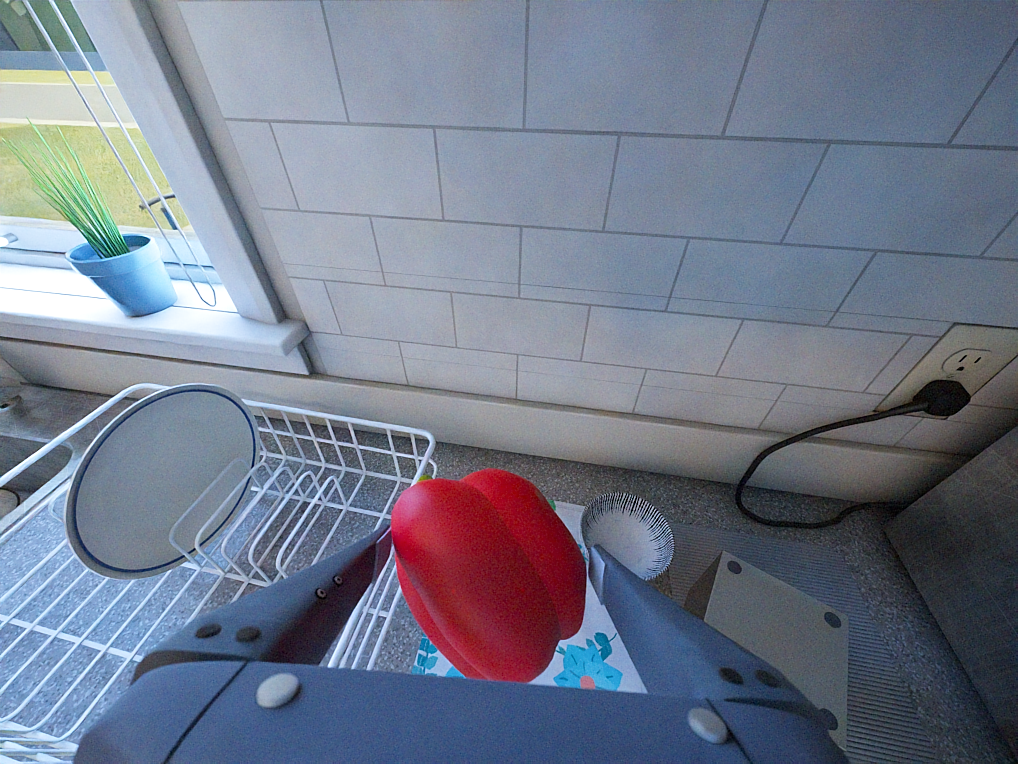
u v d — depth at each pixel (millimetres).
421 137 327
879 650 389
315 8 283
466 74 294
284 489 501
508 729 60
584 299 401
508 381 497
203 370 572
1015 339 352
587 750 57
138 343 561
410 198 363
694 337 408
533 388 497
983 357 366
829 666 296
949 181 286
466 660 148
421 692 65
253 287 450
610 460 547
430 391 528
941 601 393
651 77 276
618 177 322
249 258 427
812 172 297
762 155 295
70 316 494
